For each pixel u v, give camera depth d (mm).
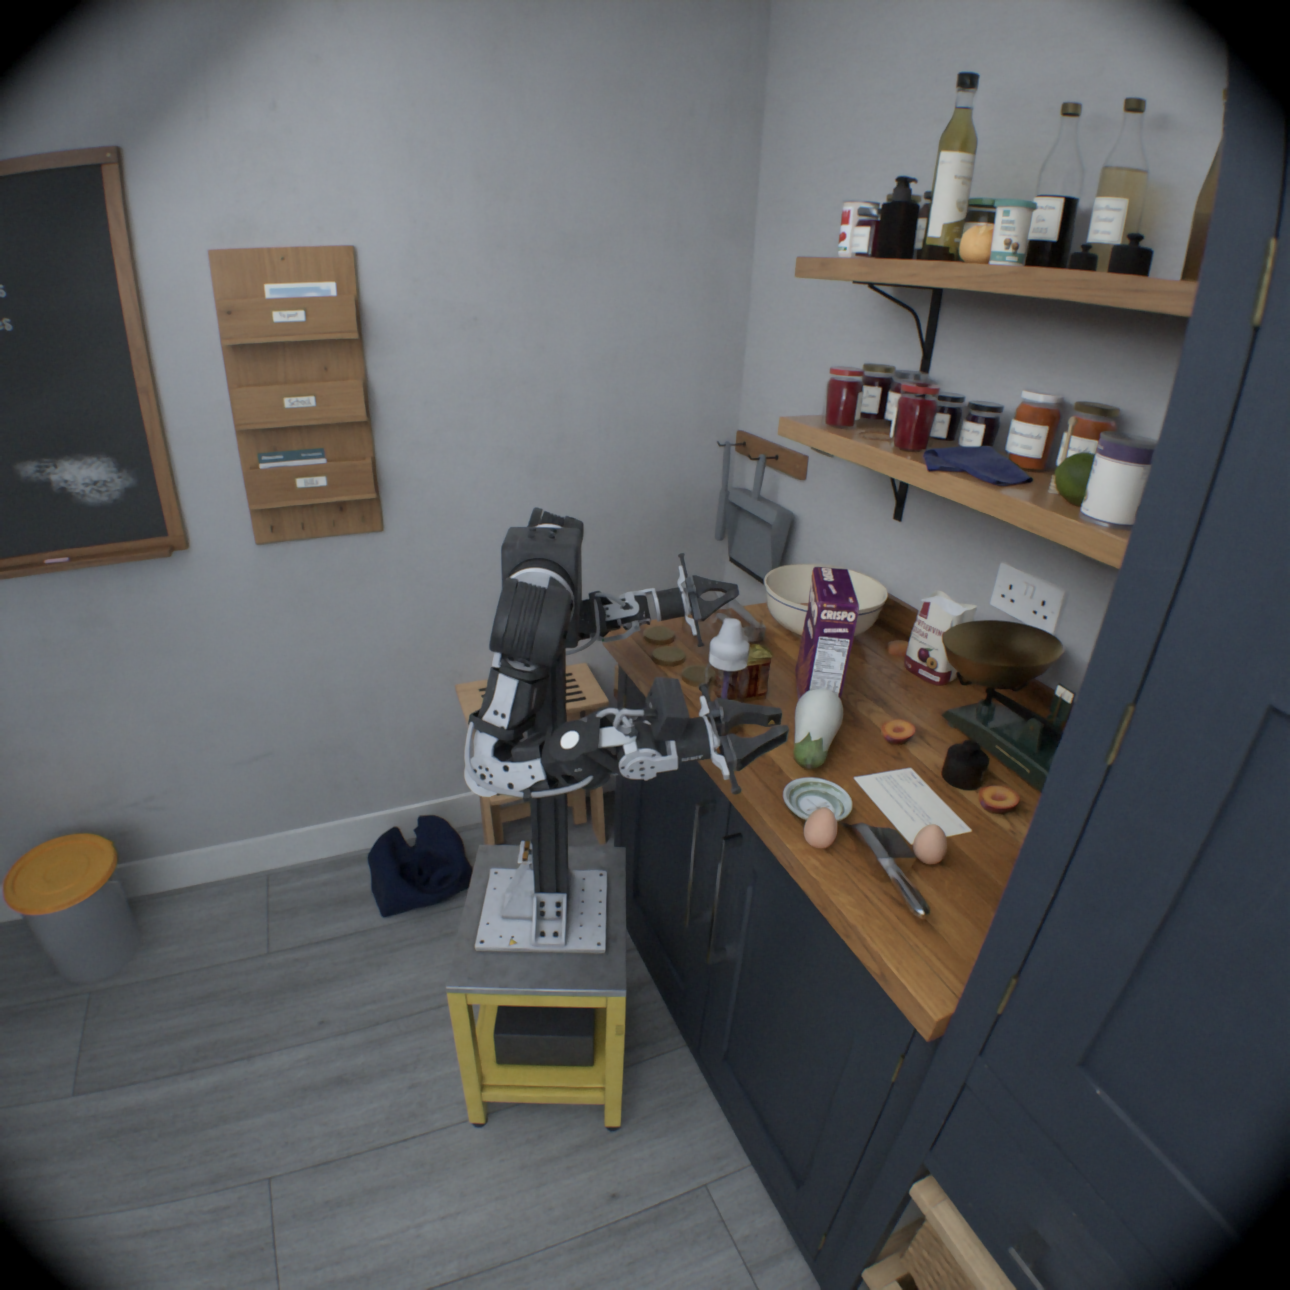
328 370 1611
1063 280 866
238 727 1909
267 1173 1361
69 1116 1403
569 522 1207
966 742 1093
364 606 1901
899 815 1042
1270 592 417
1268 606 419
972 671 1125
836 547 1766
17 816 1765
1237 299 401
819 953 1038
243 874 2091
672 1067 1629
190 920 1930
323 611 1864
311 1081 1551
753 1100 1323
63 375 1406
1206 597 457
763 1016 1234
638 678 1400
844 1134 1021
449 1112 1512
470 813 2312
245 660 1840
